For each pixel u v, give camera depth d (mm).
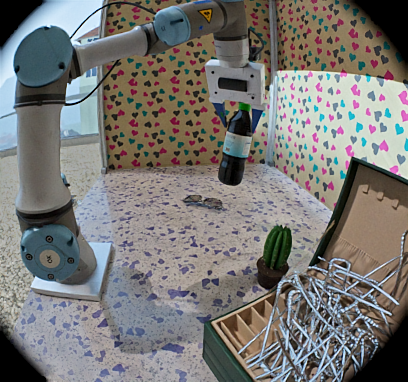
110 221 624
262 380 139
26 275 1250
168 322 325
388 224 203
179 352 269
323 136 708
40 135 192
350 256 249
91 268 398
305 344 142
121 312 335
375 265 209
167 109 1002
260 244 537
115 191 826
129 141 1033
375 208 225
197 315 342
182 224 624
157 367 240
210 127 1069
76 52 243
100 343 264
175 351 271
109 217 645
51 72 162
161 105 990
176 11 216
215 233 585
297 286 236
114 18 759
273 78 978
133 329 304
